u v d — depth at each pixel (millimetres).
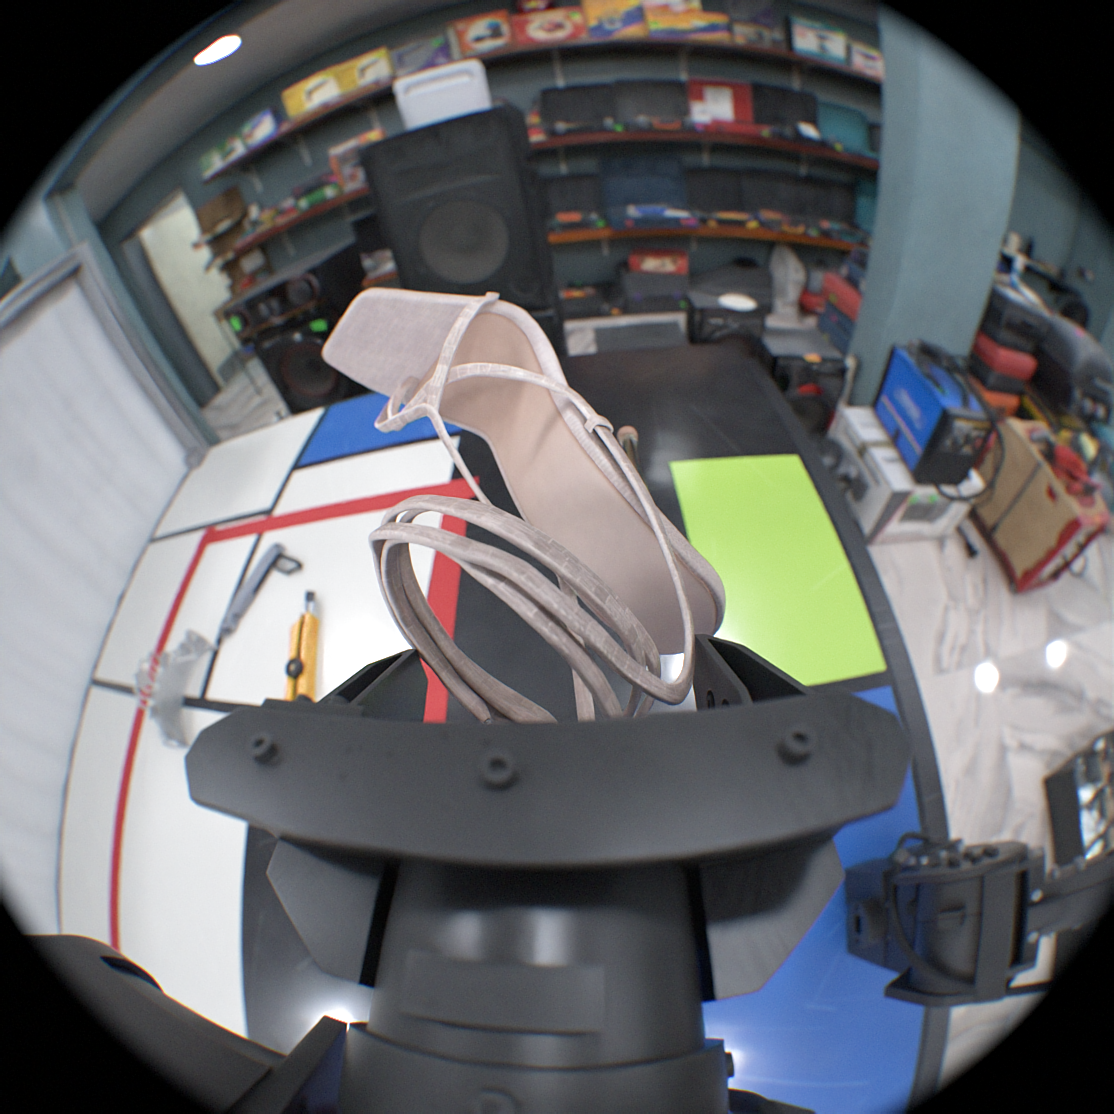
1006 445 995
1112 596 890
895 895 155
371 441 676
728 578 432
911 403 1042
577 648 94
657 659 115
